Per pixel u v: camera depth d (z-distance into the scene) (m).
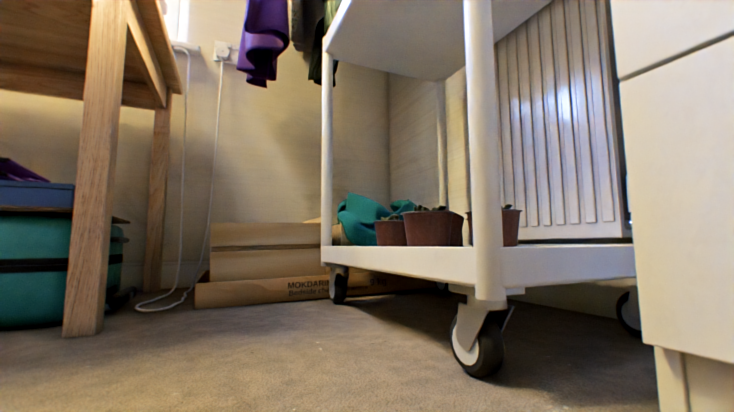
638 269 0.268
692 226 0.238
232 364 0.429
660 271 0.254
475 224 0.343
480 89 0.350
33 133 1.109
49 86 1.068
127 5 0.675
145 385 0.366
